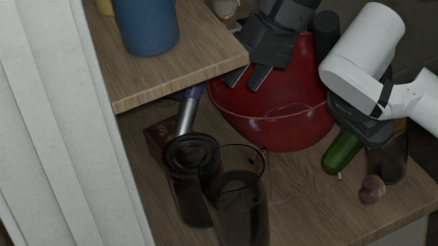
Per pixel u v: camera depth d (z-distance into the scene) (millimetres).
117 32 972
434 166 2566
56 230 695
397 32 893
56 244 705
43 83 594
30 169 638
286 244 1232
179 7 1006
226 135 1468
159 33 894
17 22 537
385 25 883
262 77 1163
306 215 1279
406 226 1288
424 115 869
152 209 1326
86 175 674
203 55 906
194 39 937
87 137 649
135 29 884
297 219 1274
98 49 943
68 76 602
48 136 613
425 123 877
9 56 550
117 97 856
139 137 1490
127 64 908
